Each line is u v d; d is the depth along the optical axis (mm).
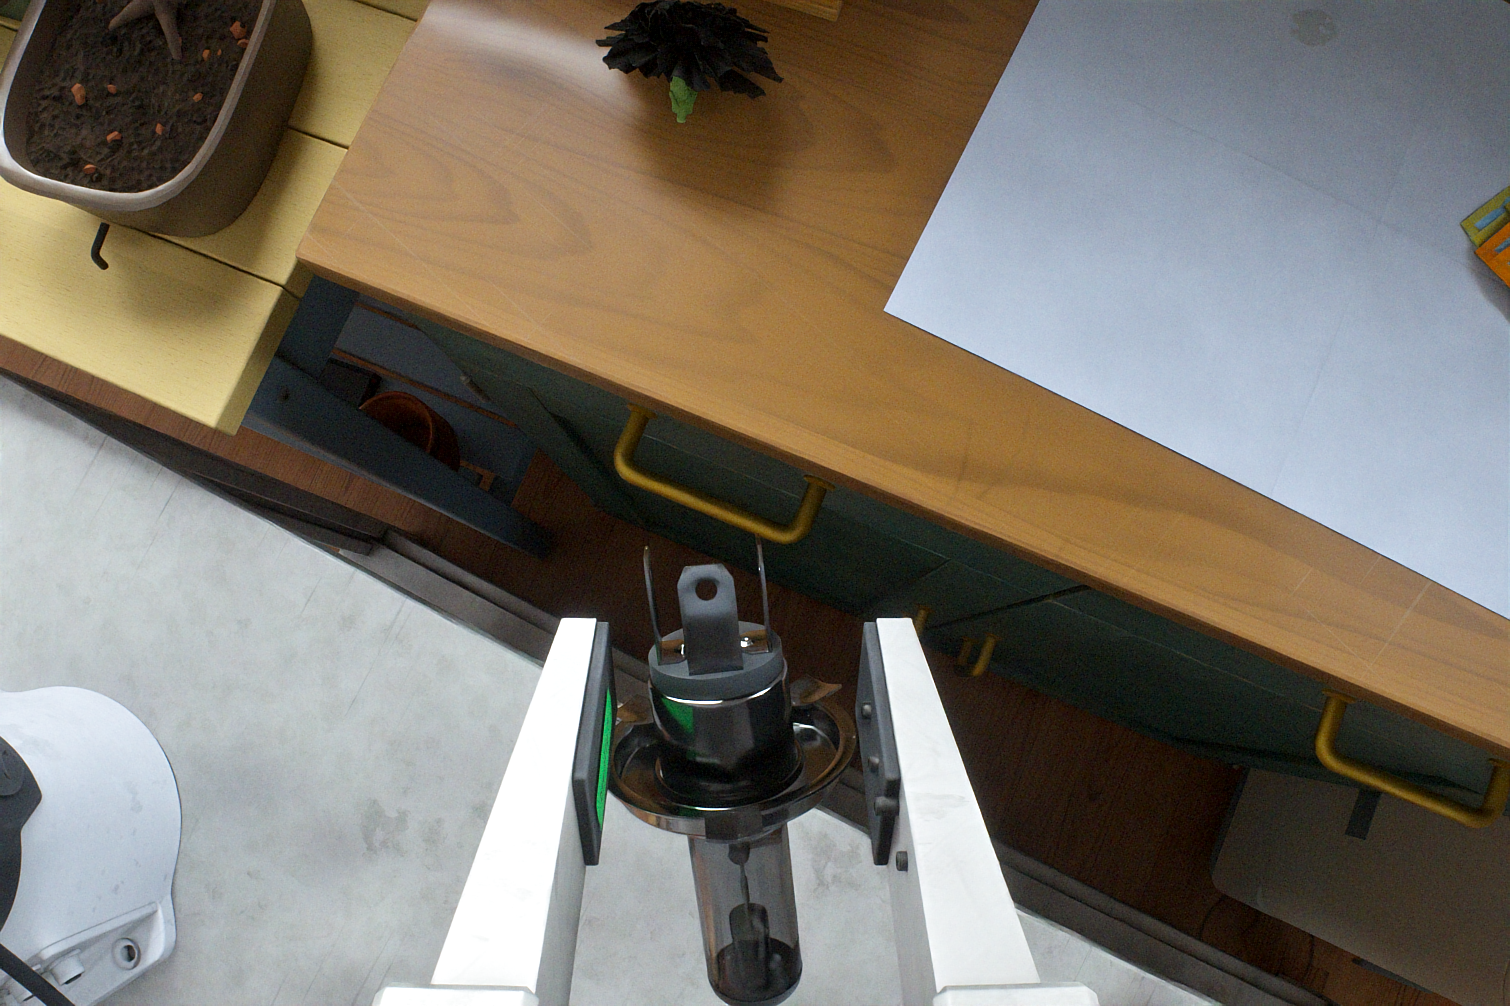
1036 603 604
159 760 515
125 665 529
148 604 533
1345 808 940
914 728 143
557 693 149
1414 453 414
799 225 434
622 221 436
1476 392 418
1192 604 409
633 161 440
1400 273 426
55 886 434
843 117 441
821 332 428
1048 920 543
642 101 444
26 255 505
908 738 142
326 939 507
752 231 434
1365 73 439
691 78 398
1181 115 438
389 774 518
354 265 436
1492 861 723
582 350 429
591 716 146
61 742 470
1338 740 684
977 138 438
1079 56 442
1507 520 410
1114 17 445
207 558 536
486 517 1001
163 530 538
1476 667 402
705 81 398
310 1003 503
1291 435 417
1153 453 418
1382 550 409
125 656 529
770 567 1123
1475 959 697
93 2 474
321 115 512
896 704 147
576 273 433
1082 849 1222
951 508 416
